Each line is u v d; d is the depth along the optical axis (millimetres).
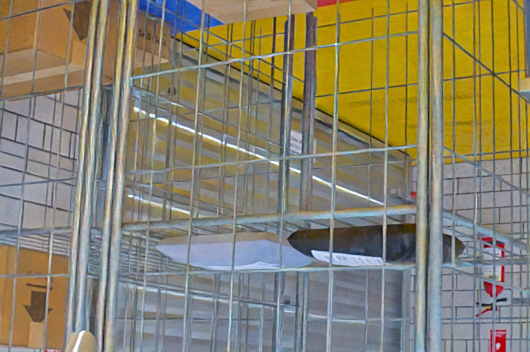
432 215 1617
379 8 3318
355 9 3337
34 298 2351
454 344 5308
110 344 1923
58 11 2362
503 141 5000
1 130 2772
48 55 2332
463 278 5357
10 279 2288
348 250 1808
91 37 2111
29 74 2482
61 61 2376
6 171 3061
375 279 4996
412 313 5473
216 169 3884
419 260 1612
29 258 2348
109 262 1961
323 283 4551
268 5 2133
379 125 4801
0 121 3055
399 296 5216
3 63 2258
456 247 1863
